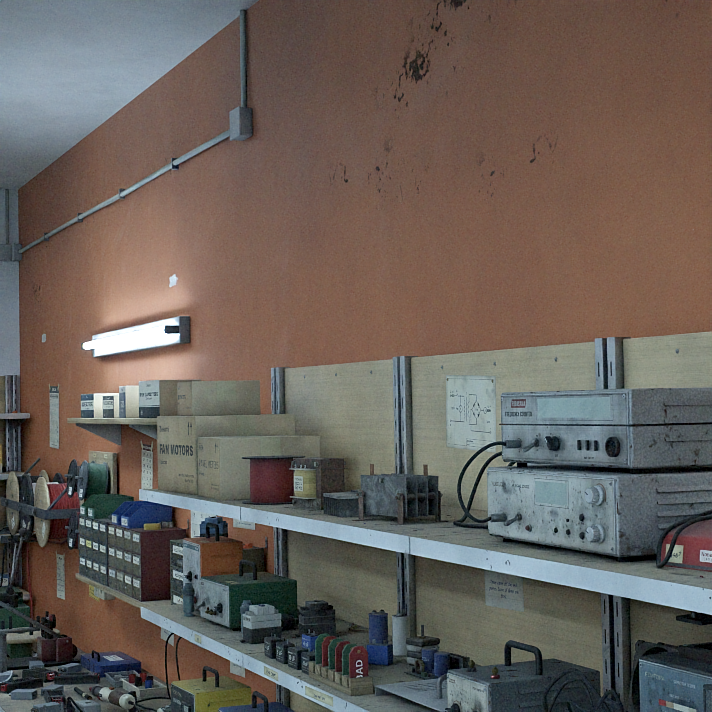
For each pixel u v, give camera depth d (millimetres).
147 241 5212
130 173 5431
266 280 4059
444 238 3049
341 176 3561
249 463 3249
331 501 2718
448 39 3030
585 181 2547
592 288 2527
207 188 4558
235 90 4304
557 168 2633
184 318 4720
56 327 6664
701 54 2242
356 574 3398
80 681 4951
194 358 4688
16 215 7533
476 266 2919
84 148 6132
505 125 2808
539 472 2012
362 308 3444
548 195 2662
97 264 5920
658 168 2347
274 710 3298
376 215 3369
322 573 3593
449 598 2959
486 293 2880
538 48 2693
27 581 7325
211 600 3370
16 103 5431
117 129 5611
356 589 3398
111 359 5706
